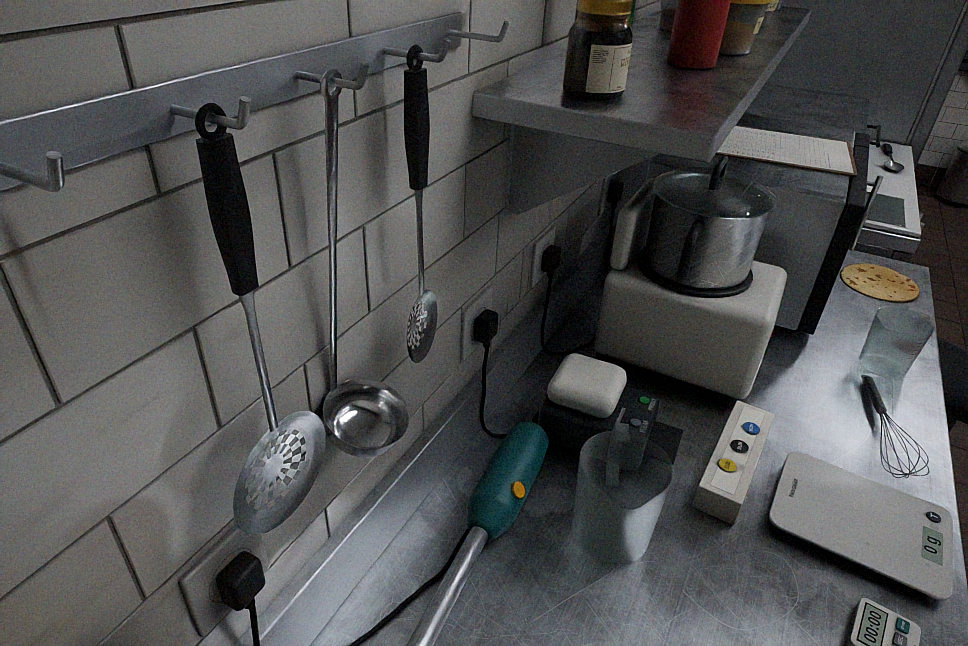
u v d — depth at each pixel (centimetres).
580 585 80.0
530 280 108.3
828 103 231.4
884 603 79.6
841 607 78.9
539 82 76.3
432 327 71.8
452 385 91.7
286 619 65.8
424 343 71.8
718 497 87.6
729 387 107.6
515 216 93.9
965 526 203.3
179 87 38.5
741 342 102.6
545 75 79.4
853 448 102.2
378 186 60.7
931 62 226.3
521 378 113.7
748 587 80.7
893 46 229.2
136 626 49.4
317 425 56.7
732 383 106.9
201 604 54.7
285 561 65.8
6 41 30.3
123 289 39.6
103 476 42.5
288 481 62.0
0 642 39.3
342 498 72.6
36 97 32.0
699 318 104.1
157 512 47.8
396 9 55.2
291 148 48.9
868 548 84.1
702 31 82.5
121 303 39.8
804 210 115.7
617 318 111.6
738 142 136.1
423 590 78.3
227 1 40.1
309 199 52.5
